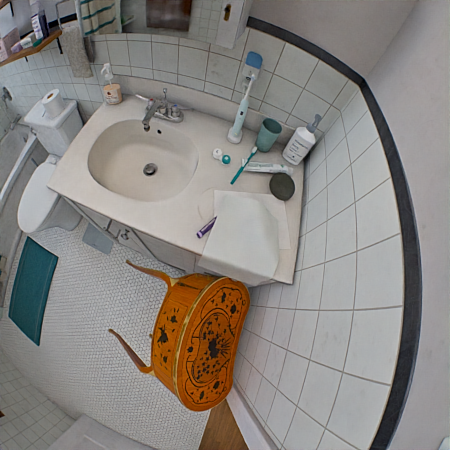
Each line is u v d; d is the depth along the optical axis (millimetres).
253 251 510
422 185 186
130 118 598
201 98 609
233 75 514
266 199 587
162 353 520
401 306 175
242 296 719
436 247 145
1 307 718
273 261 499
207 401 521
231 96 587
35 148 973
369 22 223
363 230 310
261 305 717
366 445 99
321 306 368
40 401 542
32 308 864
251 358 613
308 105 524
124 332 1041
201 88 584
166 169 706
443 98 121
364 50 298
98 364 908
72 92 649
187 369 482
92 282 1094
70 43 352
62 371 790
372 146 321
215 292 606
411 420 69
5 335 660
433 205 160
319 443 174
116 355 970
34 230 715
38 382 656
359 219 330
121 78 569
